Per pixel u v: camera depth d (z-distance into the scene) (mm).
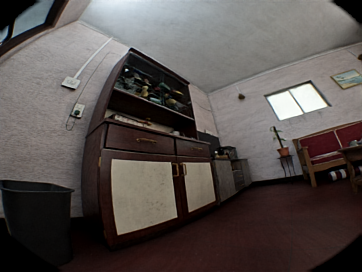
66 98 749
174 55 1888
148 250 340
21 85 485
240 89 2577
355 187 423
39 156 509
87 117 848
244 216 674
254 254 250
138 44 1571
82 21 940
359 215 207
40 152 521
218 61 2069
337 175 811
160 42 1588
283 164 1681
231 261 235
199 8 1025
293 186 1188
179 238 463
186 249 352
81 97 849
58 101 696
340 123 1259
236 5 942
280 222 461
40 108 584
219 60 2044
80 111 803
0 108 369
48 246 147
